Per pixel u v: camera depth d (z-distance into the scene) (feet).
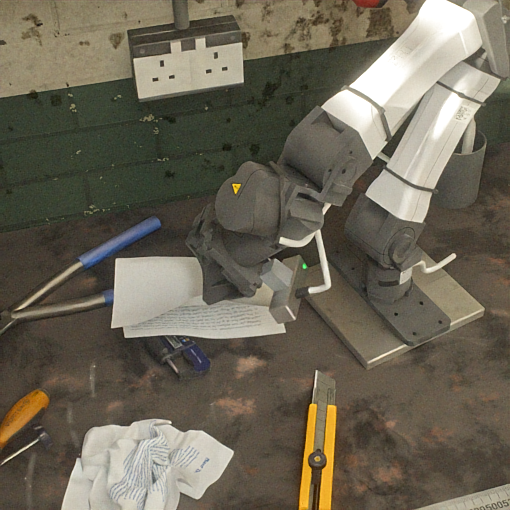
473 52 3.215
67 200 4.390
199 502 3.212
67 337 3.836
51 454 3.384
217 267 3.360
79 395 3.595
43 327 3.884
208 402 3.553
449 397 3.542
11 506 3.219
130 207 4.517
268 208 2.987
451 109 3.381
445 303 3.866
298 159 3.127
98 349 3.780
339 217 4.397
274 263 3.414
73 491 3.224
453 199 4.387
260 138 4.448
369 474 3.283
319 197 3.080
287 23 4.073
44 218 4.425
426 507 3.170
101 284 4.079
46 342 3.817
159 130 4.266
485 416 3.468
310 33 4.137
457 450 3.353
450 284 3.954
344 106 3.114
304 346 3.764
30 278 4.121
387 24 4.212
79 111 4.090
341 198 3.134
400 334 3.700
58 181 4.306
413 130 3.474
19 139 4.104
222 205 3.037
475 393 3.554
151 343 3.715
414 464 3.311
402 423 3.453
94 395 3.594
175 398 3.572
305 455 3.292
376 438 3.403
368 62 4.323
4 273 4.151
